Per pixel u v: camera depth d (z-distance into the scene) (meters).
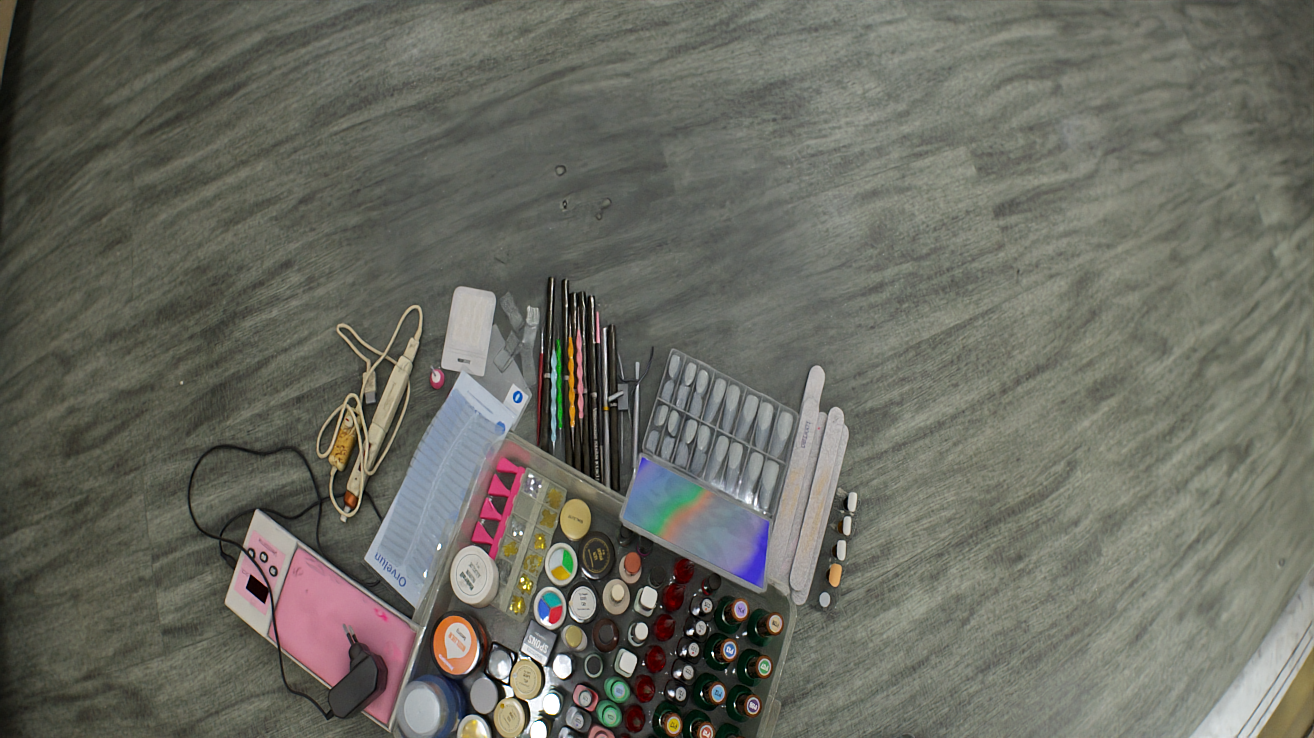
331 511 0.773
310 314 0.827
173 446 0.769
